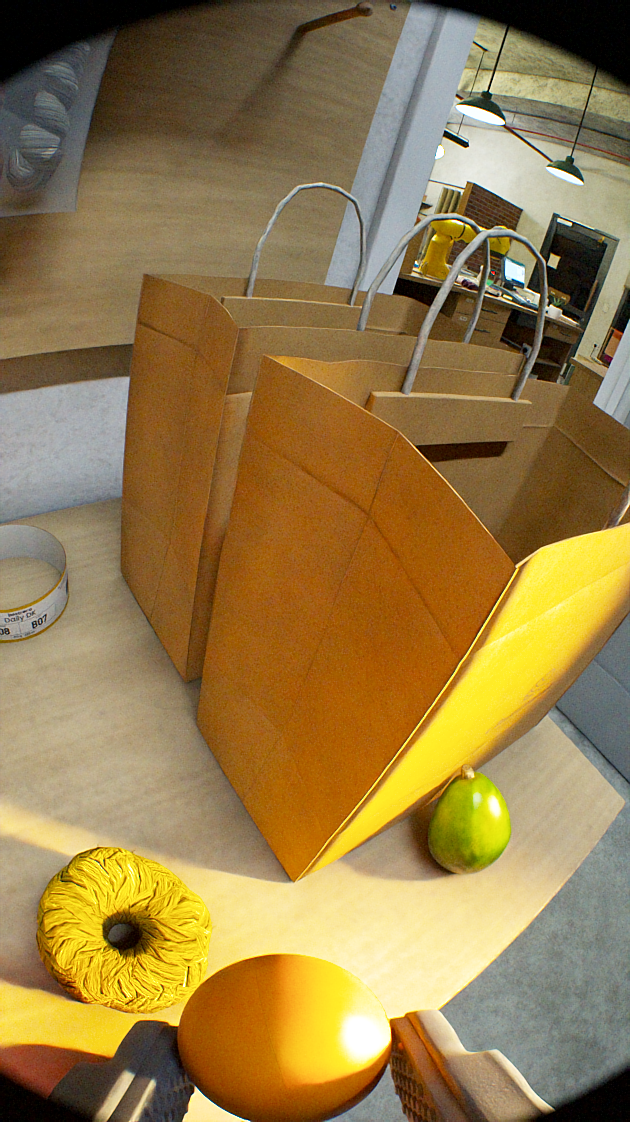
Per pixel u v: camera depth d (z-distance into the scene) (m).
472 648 0.131
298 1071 0.052
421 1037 0.063
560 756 0.376
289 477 0.190
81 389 0.395
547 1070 0.672
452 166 6.172
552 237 5.483
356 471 0.169
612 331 5.351
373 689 0.174
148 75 0.216
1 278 0.274
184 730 0.325
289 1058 0.053
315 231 0.394
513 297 3.099
